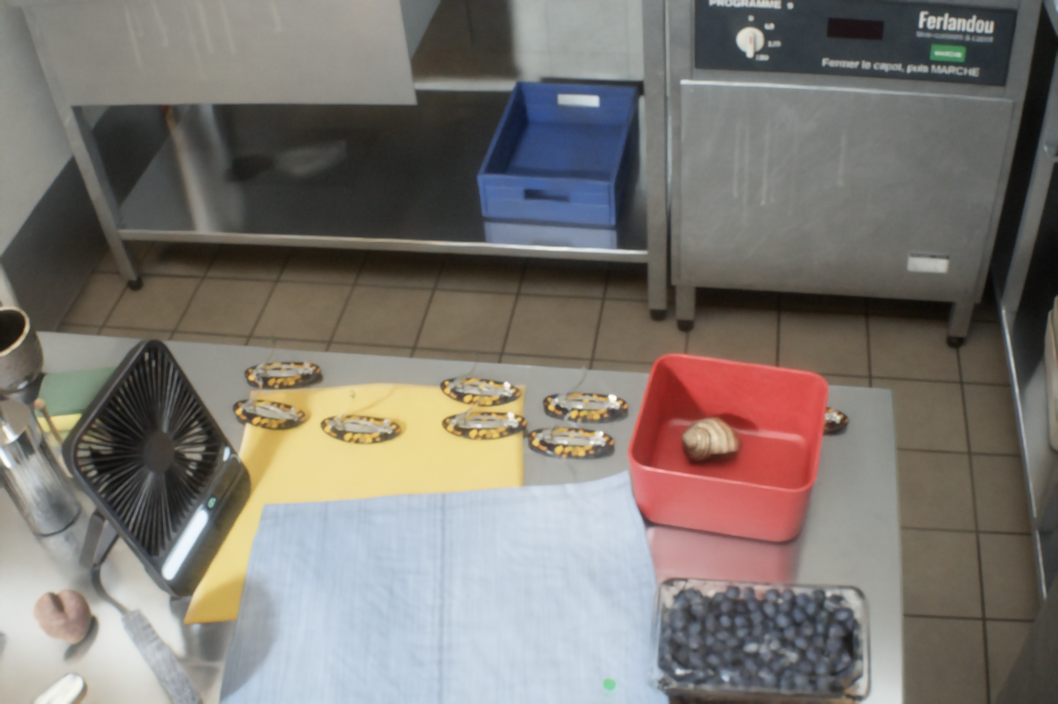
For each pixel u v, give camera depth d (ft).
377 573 3.511
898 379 7.884
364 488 3.776
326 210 8.774
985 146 6.770
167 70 7.625
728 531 3.491
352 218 8.669
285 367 4.159
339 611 3.412
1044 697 4.378
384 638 3.339
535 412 3.964
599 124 9.248
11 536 3.732
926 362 7.977
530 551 3.530
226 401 4.126
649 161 7.523
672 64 6.834
